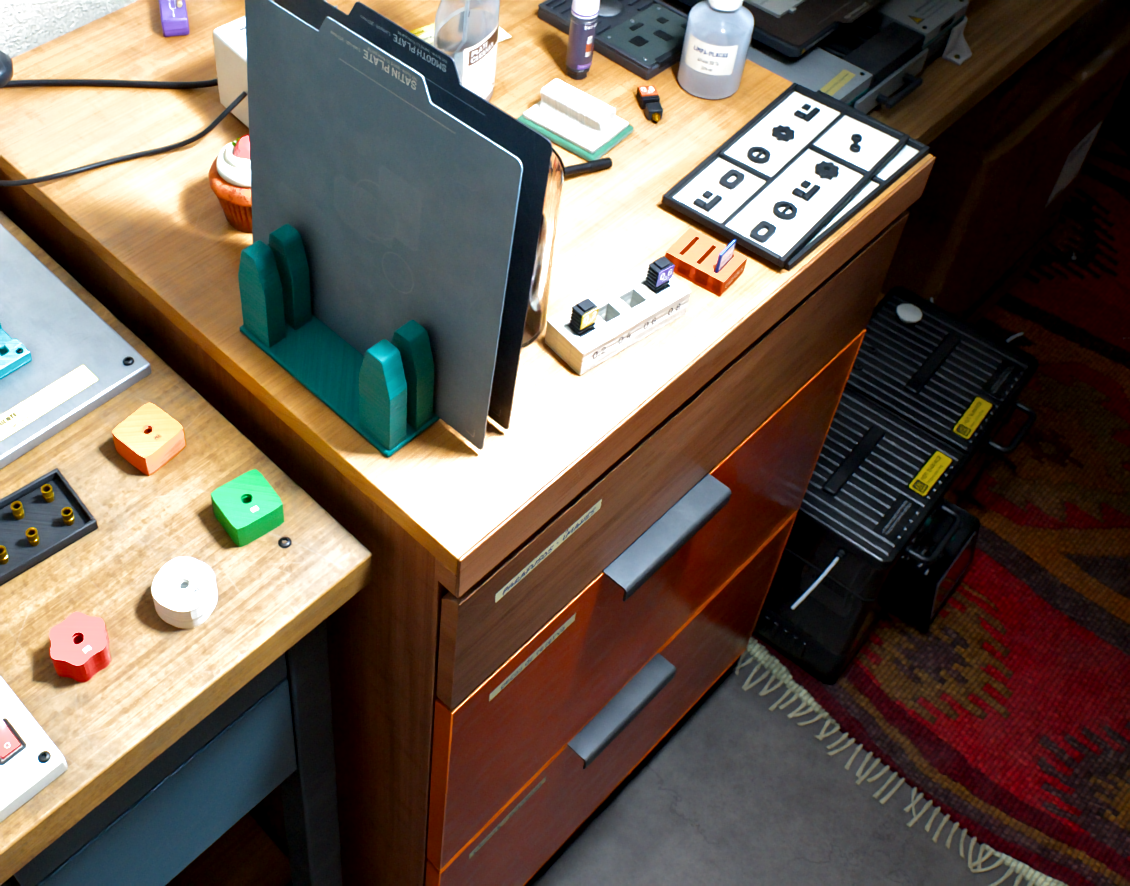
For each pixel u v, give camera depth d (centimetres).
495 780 121.6
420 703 105.8
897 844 167.1
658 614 132.7
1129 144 269.1
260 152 96.6
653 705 153.6
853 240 112.1
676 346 100.2
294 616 89.0
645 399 96.4
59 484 96.2
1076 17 175.7
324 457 94.8
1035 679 183.0
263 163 97.0
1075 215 253.0
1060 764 174.3
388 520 92.8
